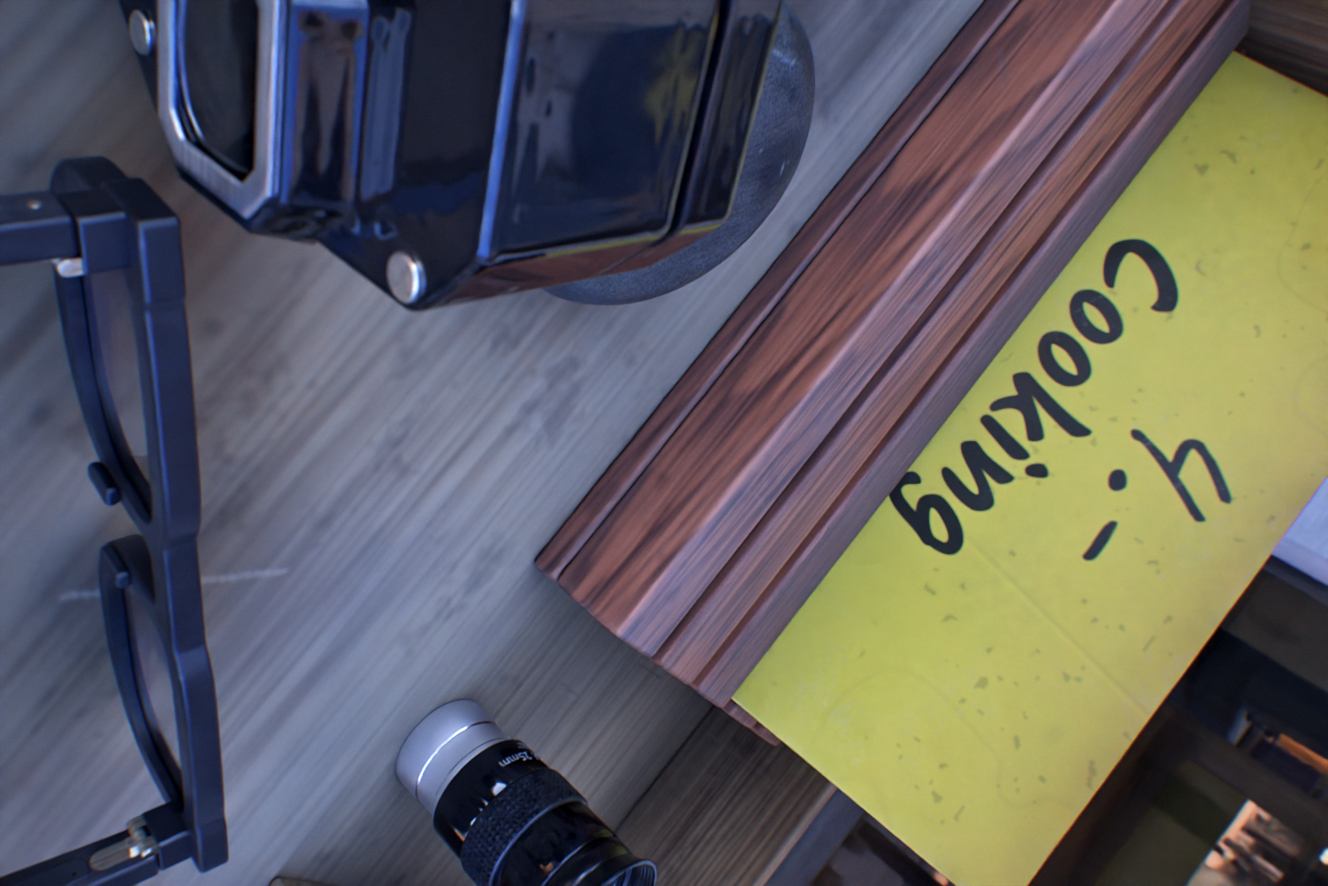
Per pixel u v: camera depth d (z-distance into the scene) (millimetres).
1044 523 397
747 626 379
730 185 155
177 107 156
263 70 136
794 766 462
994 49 349
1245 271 406
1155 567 385
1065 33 342
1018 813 373
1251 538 381
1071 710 379
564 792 324
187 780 215
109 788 265
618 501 337
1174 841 4139
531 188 130
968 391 408
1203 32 402
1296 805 3717
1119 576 387
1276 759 1920
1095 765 373
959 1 350
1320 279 400
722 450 329
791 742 395
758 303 345
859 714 393
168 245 156
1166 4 372
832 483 366
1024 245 378
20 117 180
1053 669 383
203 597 256
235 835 306
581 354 307
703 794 471
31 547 220
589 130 132
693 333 339
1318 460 384
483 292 145
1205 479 390
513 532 326
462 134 127
